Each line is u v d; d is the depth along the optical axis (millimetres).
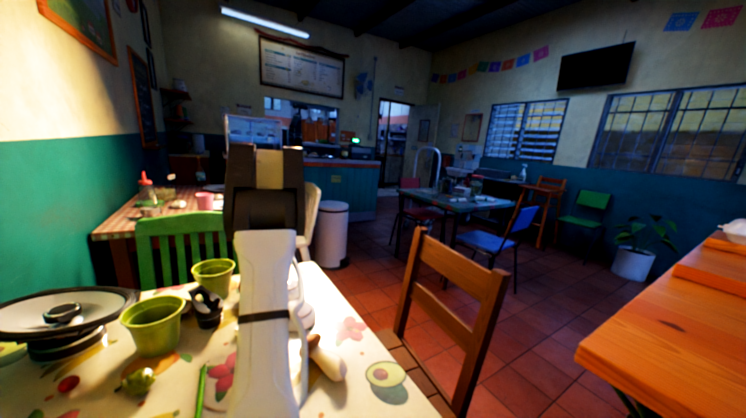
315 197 1826
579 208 3448
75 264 885
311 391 440
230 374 458
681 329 370
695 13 2513
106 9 1353
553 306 2109
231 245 2703
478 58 4555
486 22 4022
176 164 2975
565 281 2564
